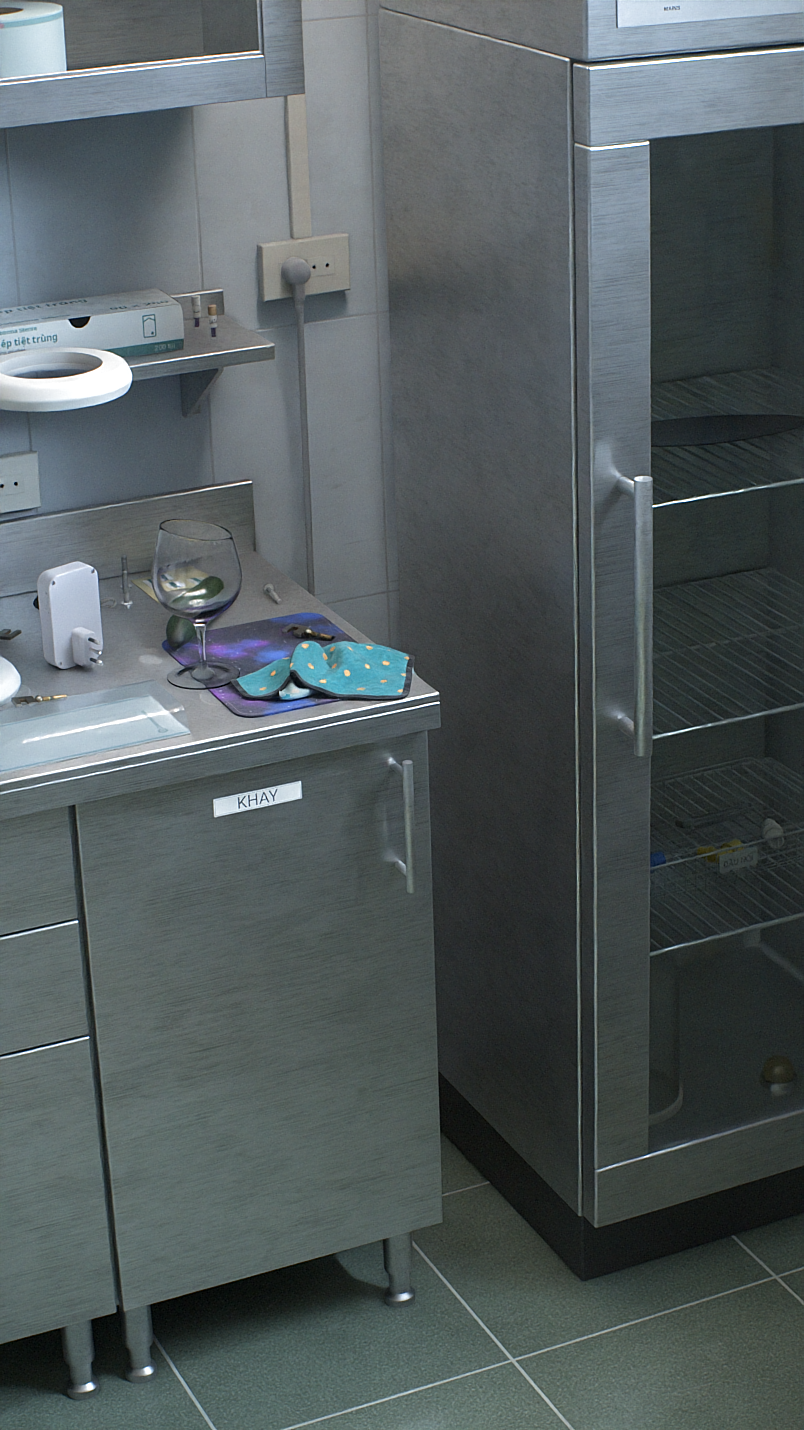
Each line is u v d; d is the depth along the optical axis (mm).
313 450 3646
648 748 3187
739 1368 3407
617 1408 3339
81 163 3364
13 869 3026
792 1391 3357
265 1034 3250
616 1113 3441
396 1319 3532
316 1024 3277
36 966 3081
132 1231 3265
